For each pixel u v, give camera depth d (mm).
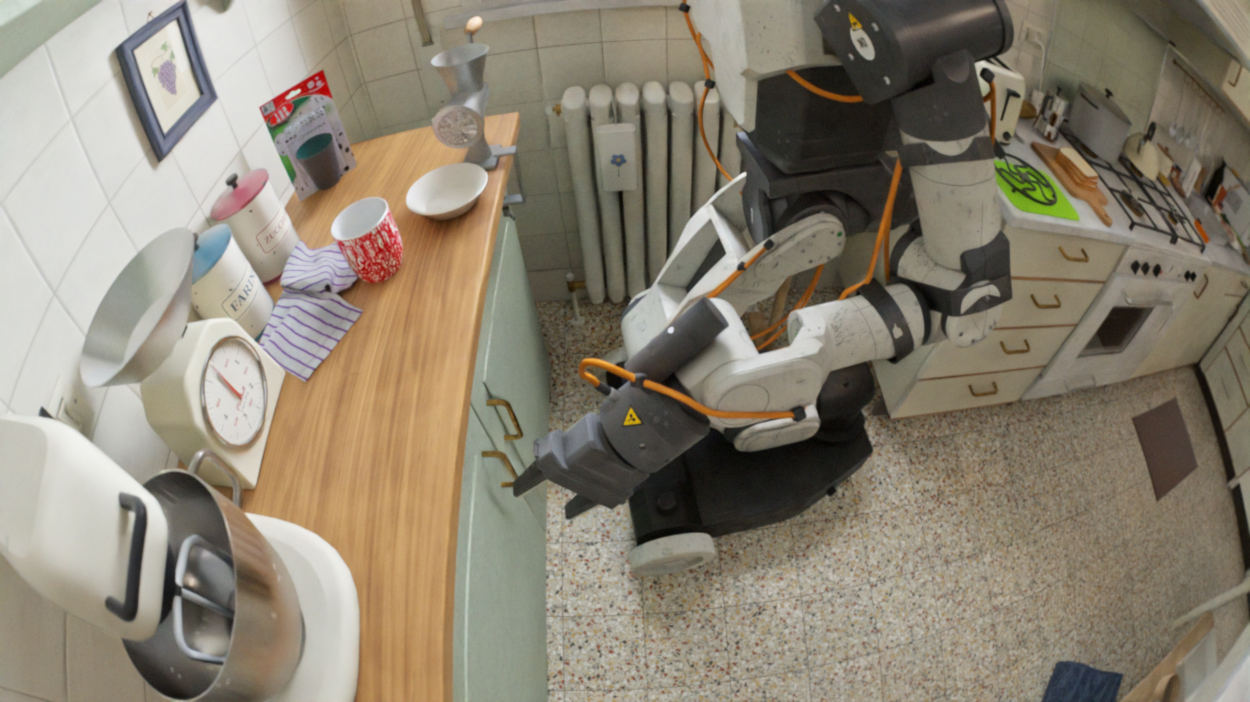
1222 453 1058
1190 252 728
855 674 1052
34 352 234
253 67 631
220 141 590
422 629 409
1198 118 748
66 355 295
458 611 583
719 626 1173
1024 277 878
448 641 416
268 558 308
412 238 713
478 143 771
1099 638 888
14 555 84
